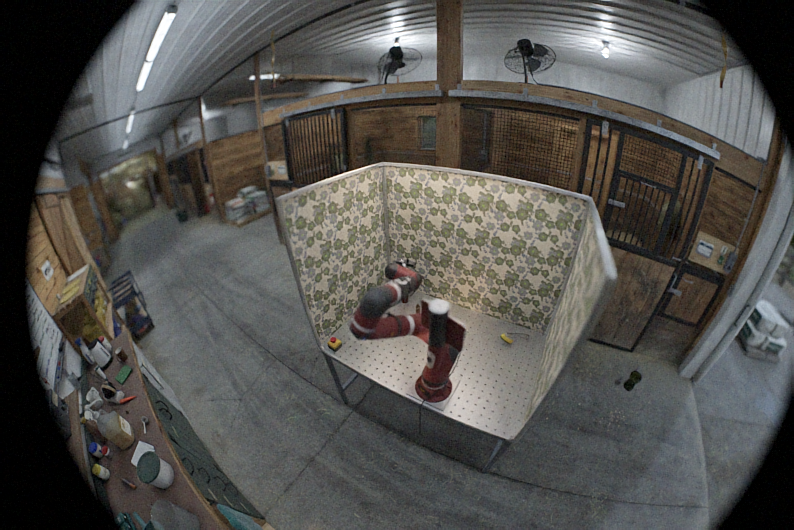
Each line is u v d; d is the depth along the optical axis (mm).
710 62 1039
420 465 1619
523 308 1728
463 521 1226
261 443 1629
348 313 1860
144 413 839
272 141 3772
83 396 659
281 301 3220
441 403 1311
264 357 2423
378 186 1757
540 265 1518
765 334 1551
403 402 2103
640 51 1802
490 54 4075
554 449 1620
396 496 1403
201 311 2951
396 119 6028
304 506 1254
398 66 2372
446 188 1591
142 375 1140
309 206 1292
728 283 1379
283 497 1280
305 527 1114
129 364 1085
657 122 1277
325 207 1396
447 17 1607
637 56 1995
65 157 2003
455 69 1893
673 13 736
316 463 1571
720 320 1423
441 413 1275
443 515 1275
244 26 1698
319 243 1437
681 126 1161
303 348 2576
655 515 853
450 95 1992
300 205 1237
